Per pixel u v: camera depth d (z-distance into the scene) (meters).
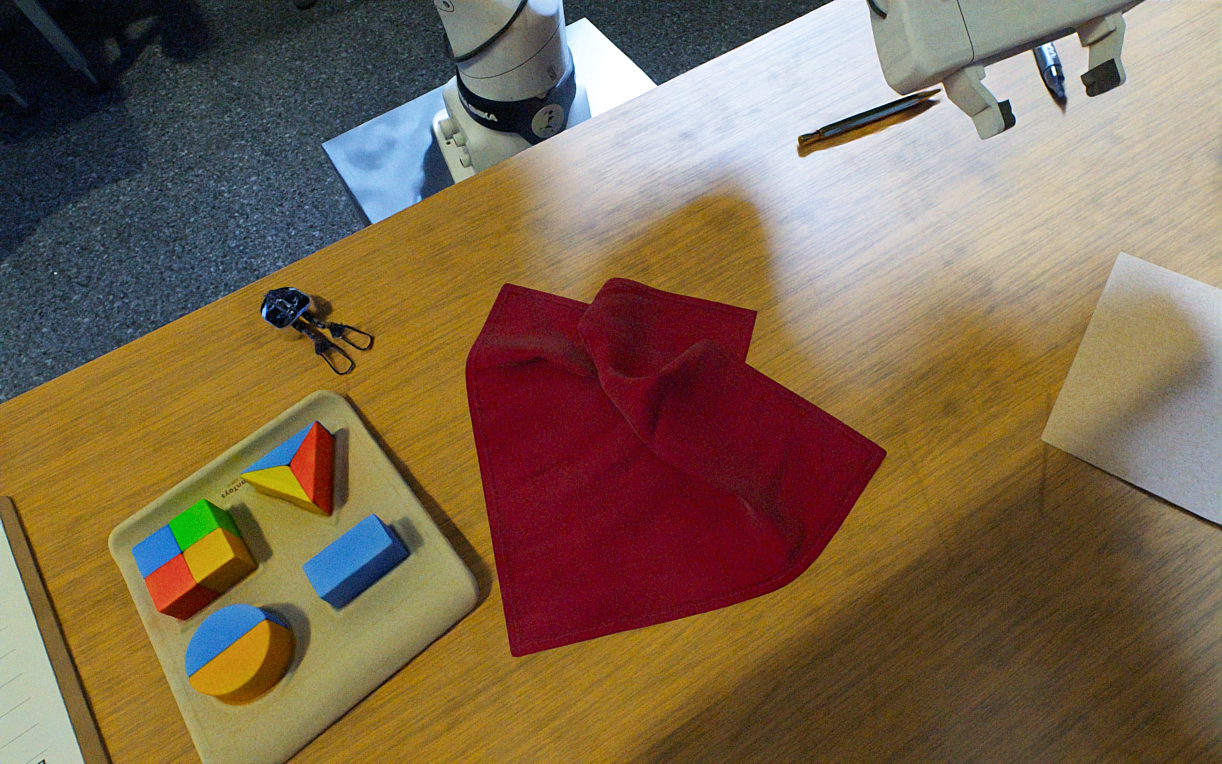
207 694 0.378
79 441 0.501
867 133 0.592
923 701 0.394
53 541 0.468
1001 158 0.571
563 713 0.402
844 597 0.422
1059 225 0.537
